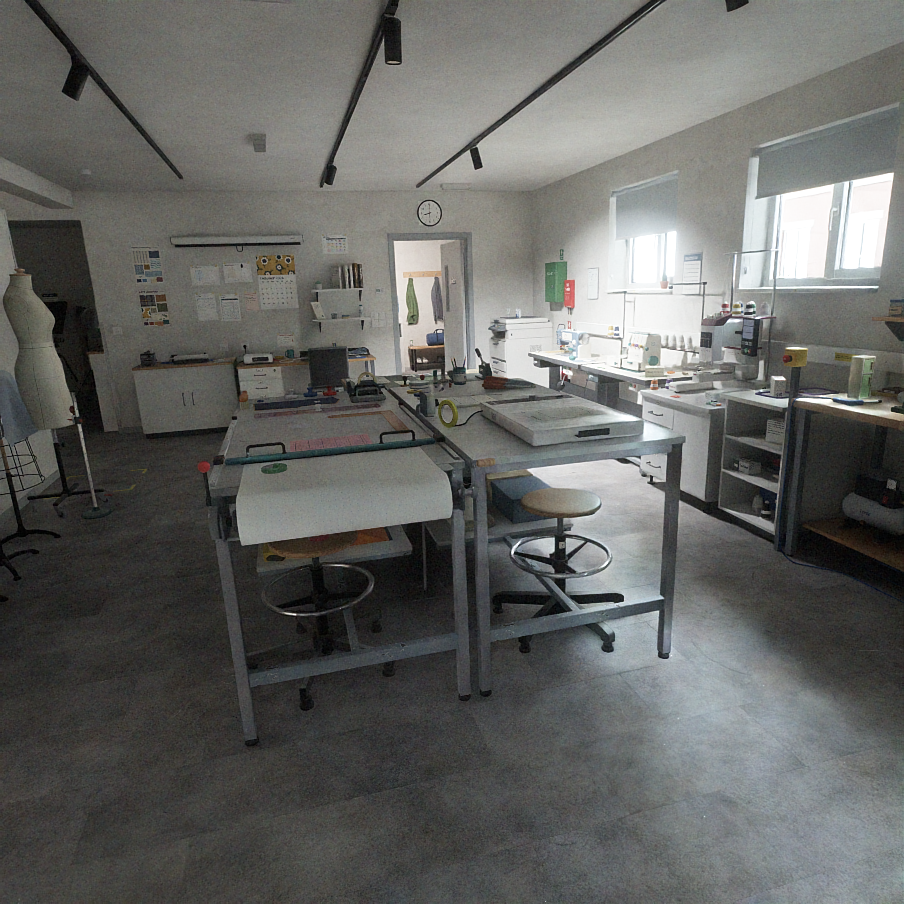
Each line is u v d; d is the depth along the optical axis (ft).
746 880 5.189
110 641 9.198
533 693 7.659
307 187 22.349
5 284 15.793
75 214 21.357
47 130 13.594
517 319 24.217
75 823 6.018
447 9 8.429
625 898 5.078
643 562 11.077
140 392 21.655
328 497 5.861
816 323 12.519
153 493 16.082
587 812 5.914
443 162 18.812
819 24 9.440
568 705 7.417
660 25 9.243
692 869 5.304
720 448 12.801
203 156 16.727
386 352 25.307
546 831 5.727
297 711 7.500
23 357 13.770
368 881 5.311
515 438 7.691
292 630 9.302
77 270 32.184
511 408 8.510
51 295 32.138
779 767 6.362
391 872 5.384
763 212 14.214
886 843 5.473
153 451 20.481
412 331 37.524
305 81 11.087
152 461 19.234
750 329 12.508
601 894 5.119
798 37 9.929
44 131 13.665
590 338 21.822
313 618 9.620
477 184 23.171
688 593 9.930
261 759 6.750
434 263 36.900
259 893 5.243
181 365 21.765
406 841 5.680
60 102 11.718
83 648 9.041
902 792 5.999
